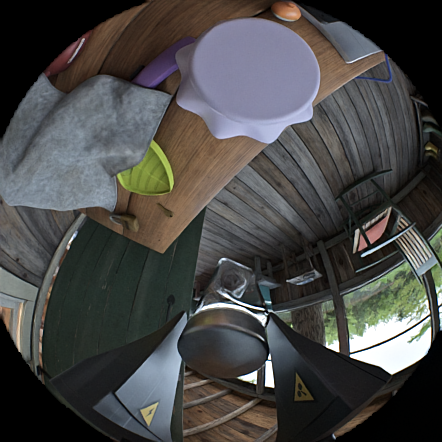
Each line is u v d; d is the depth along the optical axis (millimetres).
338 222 1319
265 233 1532
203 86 50
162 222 333
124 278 635
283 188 1063
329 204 1136
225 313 56
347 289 1019
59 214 415
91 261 599
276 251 1832
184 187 252
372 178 749
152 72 82
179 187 252
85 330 354
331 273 1280
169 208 295
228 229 1504
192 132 173
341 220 1289
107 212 308
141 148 162
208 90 52
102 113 100
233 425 425
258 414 580
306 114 77
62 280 430
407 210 620
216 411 722
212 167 220
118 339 421
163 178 226
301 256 1759
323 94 102
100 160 165
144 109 127
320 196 1079
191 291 728
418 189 448
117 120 123
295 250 1807
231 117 66
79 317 380
